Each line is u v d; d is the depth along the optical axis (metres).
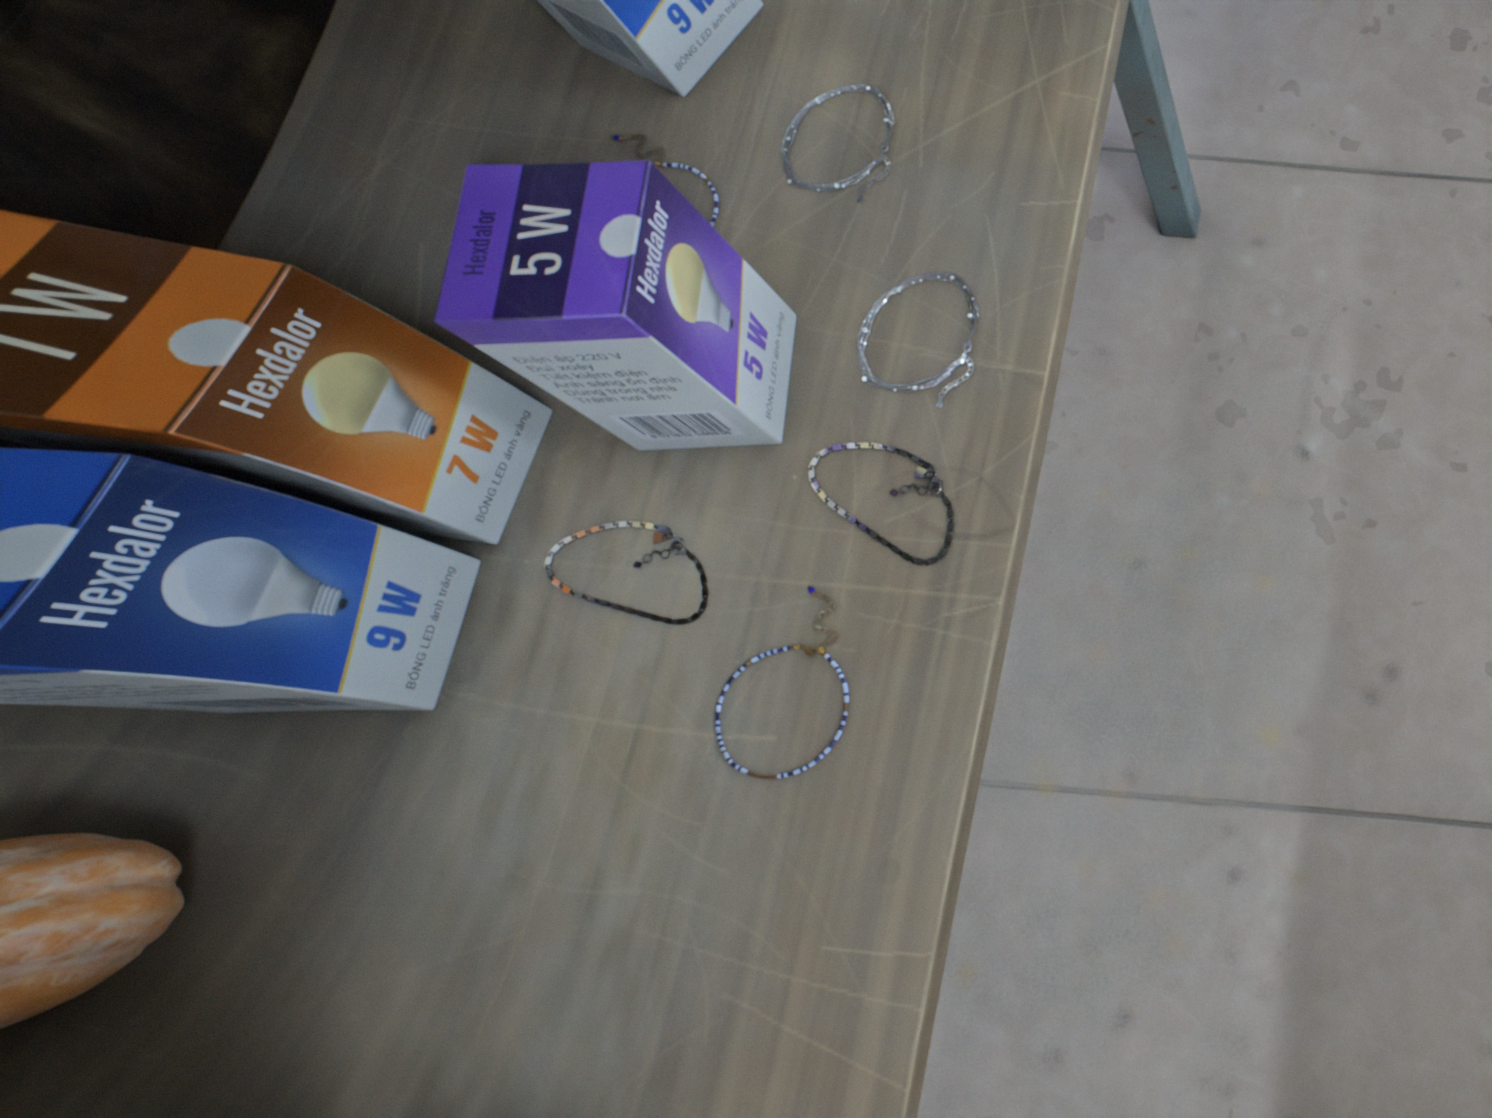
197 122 0.569
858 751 0.480
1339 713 0.726
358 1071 0.444
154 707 0.462
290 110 0.570
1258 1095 0.660
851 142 0.570
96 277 0.409
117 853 0.442
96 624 0.388
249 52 0.586
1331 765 0.716
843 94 0.579
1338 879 0.696
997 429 0.524
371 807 0.471
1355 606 0.748
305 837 0.468
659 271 0.432
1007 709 0.726
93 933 0.434
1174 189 0.774
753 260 0.550
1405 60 0.879
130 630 0.394
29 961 0.428
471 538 0.499
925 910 0.461
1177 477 0.774
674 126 0.572
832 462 0.519
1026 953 0.682
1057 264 0.550
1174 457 0.778
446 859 0.465
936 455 0.520
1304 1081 0.662
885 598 0.500
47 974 0.432
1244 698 0.729
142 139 0.555
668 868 0.465
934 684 0.488
